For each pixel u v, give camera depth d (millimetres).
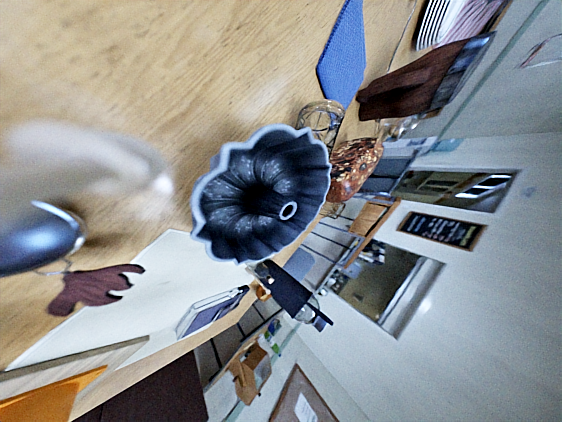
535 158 1762
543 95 1594
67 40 76
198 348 1235
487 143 2120
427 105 265
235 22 116
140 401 626
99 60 85
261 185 213
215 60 120
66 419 150
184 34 101
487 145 2105
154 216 150
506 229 1566
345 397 1446
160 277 194
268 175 231
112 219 127
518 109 1773
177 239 182
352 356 1632
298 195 293
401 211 2209
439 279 1606
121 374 245
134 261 159
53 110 83
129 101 100
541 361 1107
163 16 92
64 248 101
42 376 145
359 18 191
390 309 1769
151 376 715
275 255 463
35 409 137
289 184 278
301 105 210
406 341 1485
